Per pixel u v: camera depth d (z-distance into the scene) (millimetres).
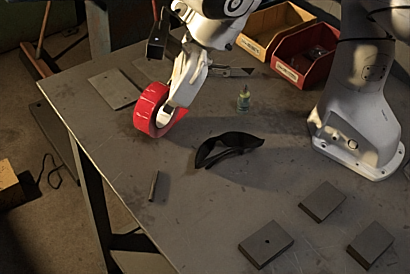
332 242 644
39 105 2136
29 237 1624
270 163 773
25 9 2482
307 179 743
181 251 641
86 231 1656
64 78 959
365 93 706
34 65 2318
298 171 758
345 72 704
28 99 2253
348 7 668
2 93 2293
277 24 1124
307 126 845
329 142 794
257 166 768
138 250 1380
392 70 978
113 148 801
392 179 736
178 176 752
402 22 527
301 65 994
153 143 811
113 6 1612
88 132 832
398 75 967
